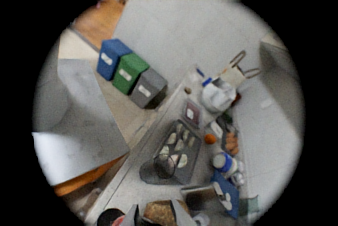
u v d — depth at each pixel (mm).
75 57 1385
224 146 687
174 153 467
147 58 1477
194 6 1004
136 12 1184
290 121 600
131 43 1421
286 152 516
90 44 1665
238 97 1147
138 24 1260
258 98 985
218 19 1010
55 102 237
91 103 360
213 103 751
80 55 1450
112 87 1510
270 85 954
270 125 711
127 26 1307
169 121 553
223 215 443
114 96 1457
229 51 1145
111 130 356
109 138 340
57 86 226
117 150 336
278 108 736
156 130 478
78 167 257
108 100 1377
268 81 1011
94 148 302
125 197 294
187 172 455
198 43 1198
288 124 601
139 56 1430
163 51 1364
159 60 1444
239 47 1091
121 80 1422
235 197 456
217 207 307
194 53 1271
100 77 1474
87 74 403
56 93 228
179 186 406
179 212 112
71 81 353
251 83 1241
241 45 1075
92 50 1628
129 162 352
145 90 1386
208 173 524
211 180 435
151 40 1329
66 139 271
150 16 1174
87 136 306
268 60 1057
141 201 311
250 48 1060
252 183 564
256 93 1055
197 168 501
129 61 1255
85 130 310
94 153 296
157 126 493
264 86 1018
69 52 1362
